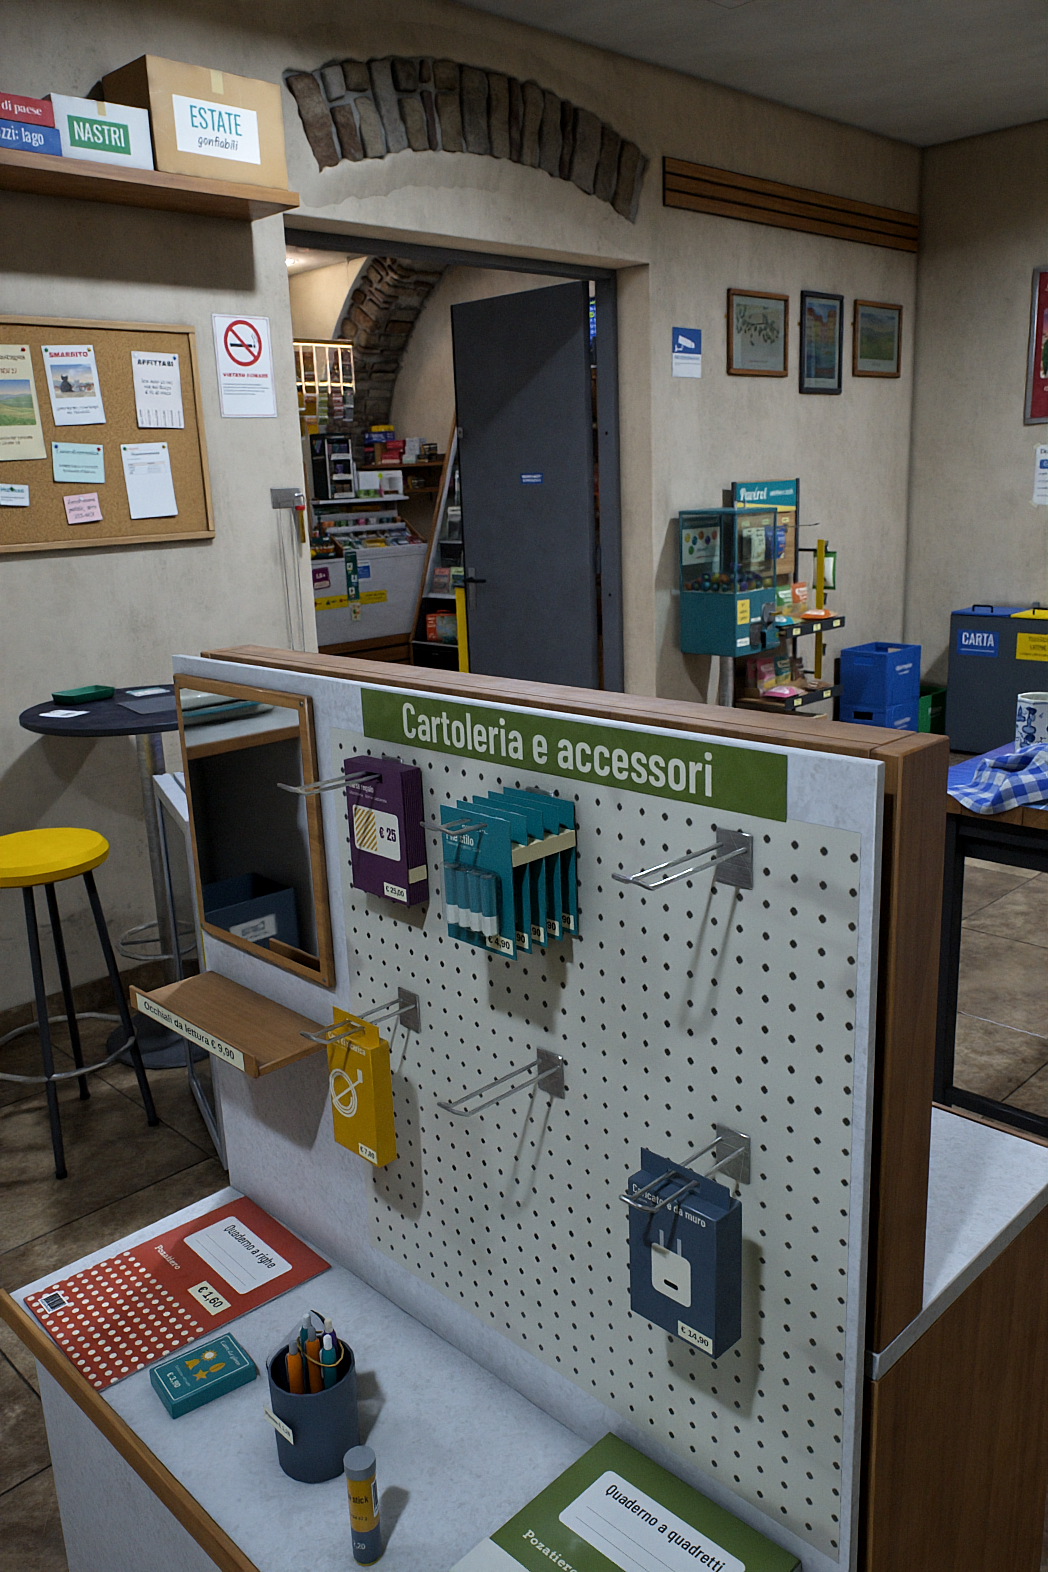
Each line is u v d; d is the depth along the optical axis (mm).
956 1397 1088
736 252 5339
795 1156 929
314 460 8582
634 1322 1103
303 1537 1097
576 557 5516
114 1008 3718
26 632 3392
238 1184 1633
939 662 6767
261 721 1337
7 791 3421
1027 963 3776
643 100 4794
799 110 5506
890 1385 982
